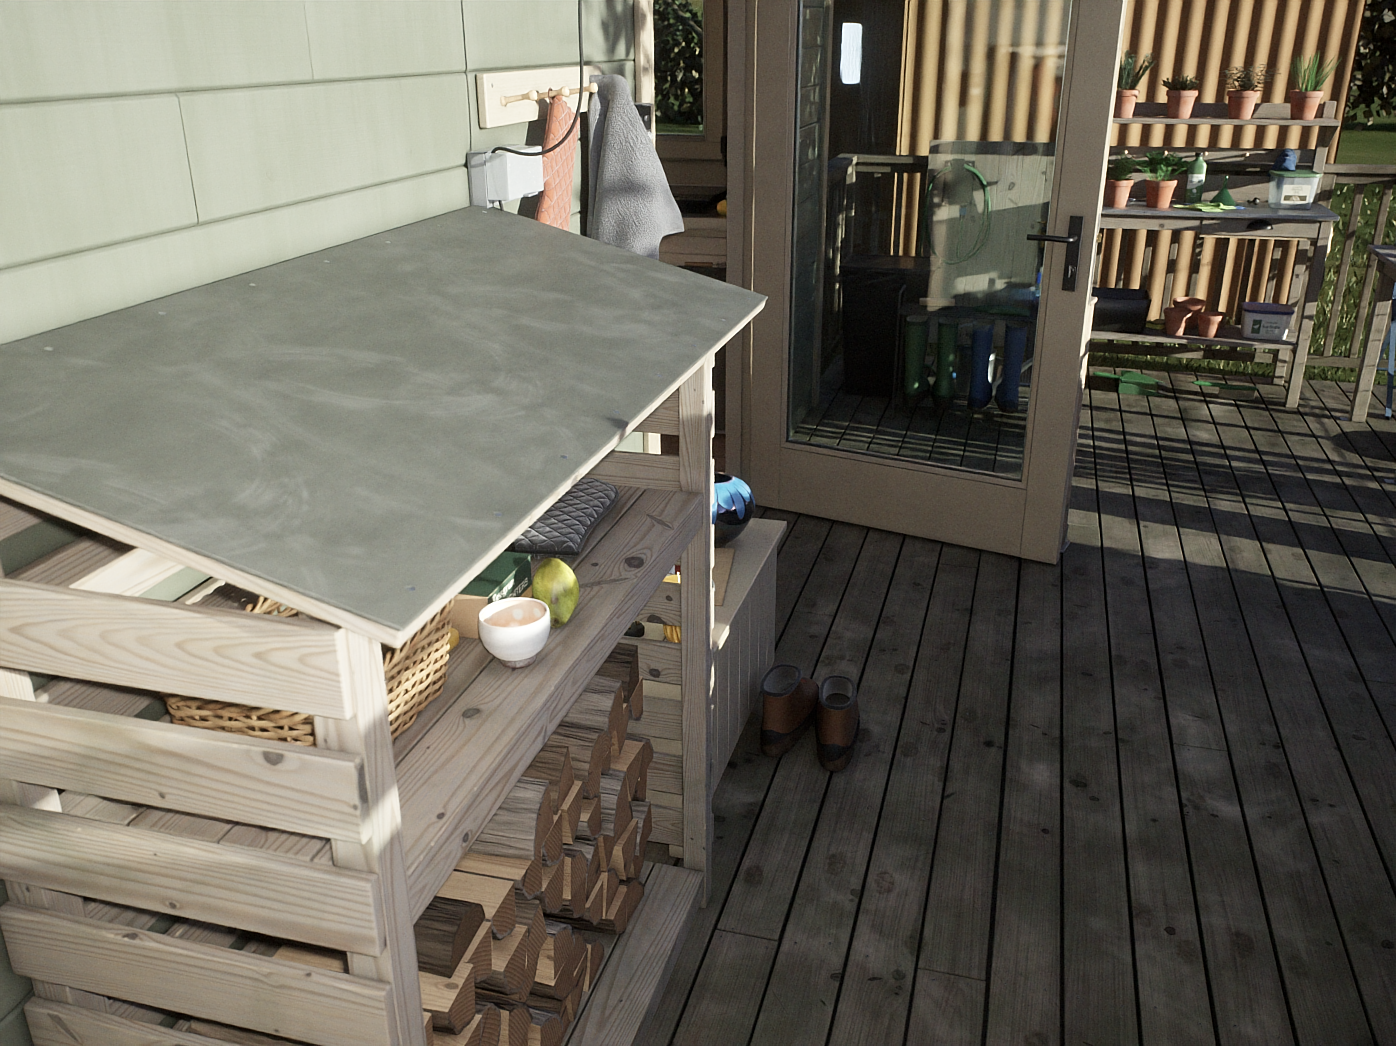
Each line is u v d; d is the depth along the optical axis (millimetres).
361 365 1265
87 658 1007
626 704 2043
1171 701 3019
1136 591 3610
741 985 2127
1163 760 2776
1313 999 2095
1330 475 4539
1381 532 4026
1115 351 5897
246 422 1084
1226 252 5606
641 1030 1948
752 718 2949
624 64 2633
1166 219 5208
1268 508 4232
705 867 2274
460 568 953
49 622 1003
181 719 1191
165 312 1260
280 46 1466
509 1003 1652
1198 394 5551
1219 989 2116
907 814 2588
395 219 1765
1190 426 5105
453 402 1240
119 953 1139
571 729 1870
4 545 1139
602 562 1726
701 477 1976
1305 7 6441
